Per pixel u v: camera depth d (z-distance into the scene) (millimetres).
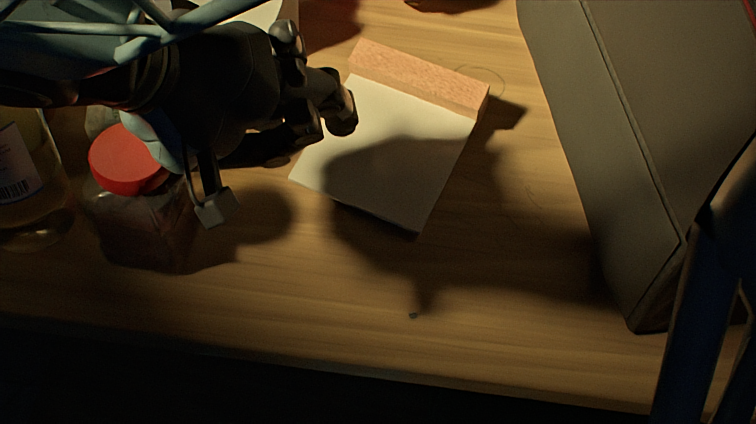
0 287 684
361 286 703
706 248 153
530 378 664
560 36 766
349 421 1260
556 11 774
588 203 722
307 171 755
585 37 717
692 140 544
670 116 571
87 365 1288
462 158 788
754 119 479
